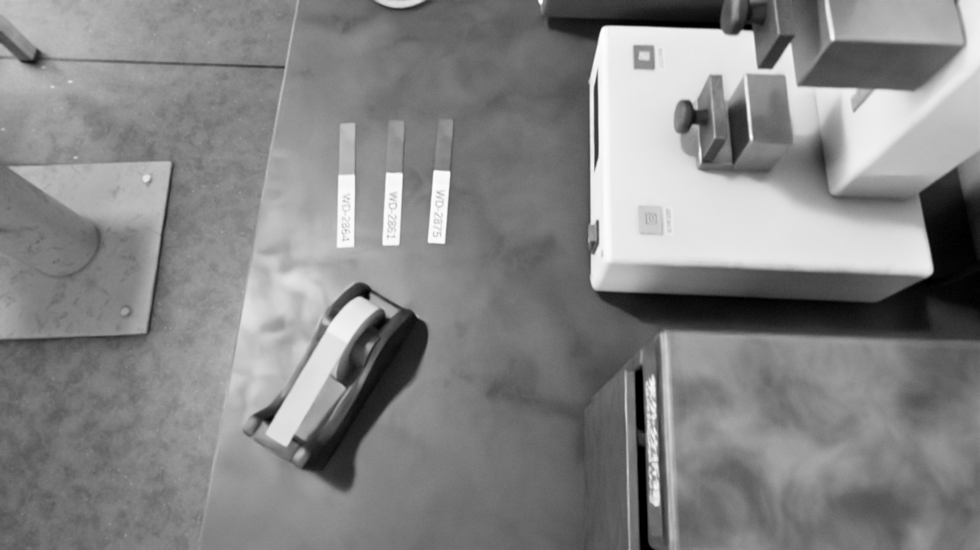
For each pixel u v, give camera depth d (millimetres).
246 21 1711
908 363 289
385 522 496
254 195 1541
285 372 535
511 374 534
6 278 1460
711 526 267
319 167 599
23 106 1625
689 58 530
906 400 284
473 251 570
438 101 622
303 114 618
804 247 474
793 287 509
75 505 1310
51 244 1350
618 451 346
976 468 274
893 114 407
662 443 284
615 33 538
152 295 1451
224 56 1674
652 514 295
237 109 1621
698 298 555
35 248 1327
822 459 276
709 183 492
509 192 589
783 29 352
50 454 1344
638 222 480
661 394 289
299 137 609
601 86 528
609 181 493
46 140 1593
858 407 283
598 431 419
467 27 651
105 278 1459
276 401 493
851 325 547
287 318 550
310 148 605
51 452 1345
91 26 1707
